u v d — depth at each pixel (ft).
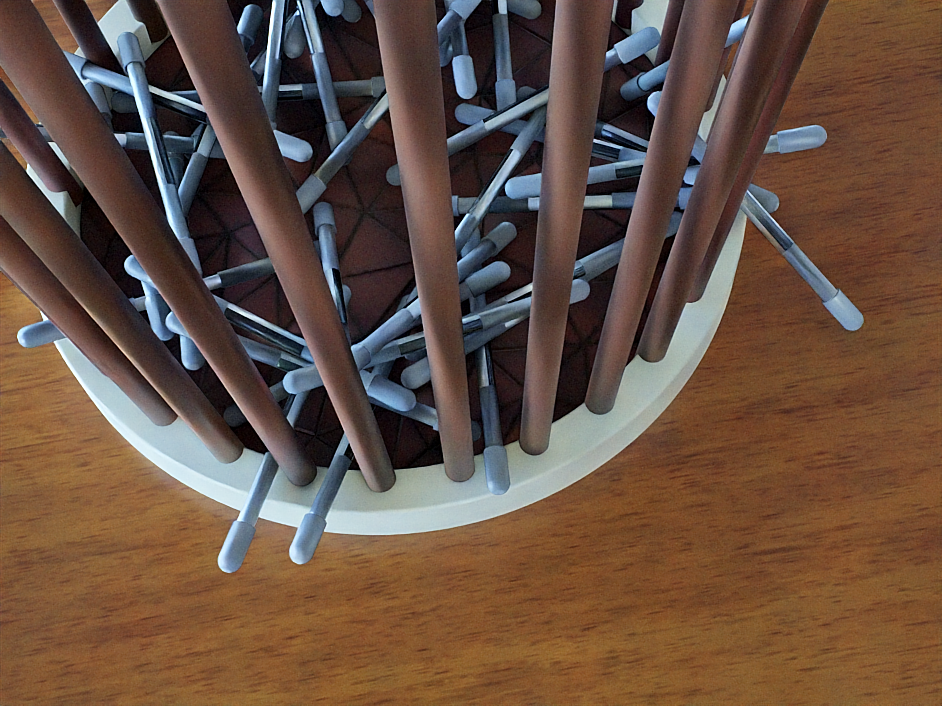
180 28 0.615
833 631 1.312
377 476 1.268
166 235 0.845
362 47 1.564
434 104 0.701
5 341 1.456
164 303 1.377
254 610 1.336
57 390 1.433
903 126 1.523
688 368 1.382
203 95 0.669
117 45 1.525
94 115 0.721
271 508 1.334
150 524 1.373
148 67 1.562
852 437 1.386
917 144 1.514
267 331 1.340
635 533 1.354
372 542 1.358
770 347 1.426
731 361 1.422
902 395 1.402
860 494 1.363
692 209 1.094
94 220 1.489
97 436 1.411
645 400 1.344
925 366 1.413
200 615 1.336
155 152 1.426
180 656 1.321
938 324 1.431
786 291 1.451
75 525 1.375
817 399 1.403
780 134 1.375
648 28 1.429
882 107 1.534
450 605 1.332
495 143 1.510
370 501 1.312
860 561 1.337
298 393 1.304
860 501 1.360
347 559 1.352
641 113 1.519
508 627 1.322
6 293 1.478
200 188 1.499
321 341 0.957
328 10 1.477
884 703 1.285
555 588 1.335
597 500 1.368
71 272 0.937
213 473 1.328
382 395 1.319
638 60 1.545
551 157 0.810
